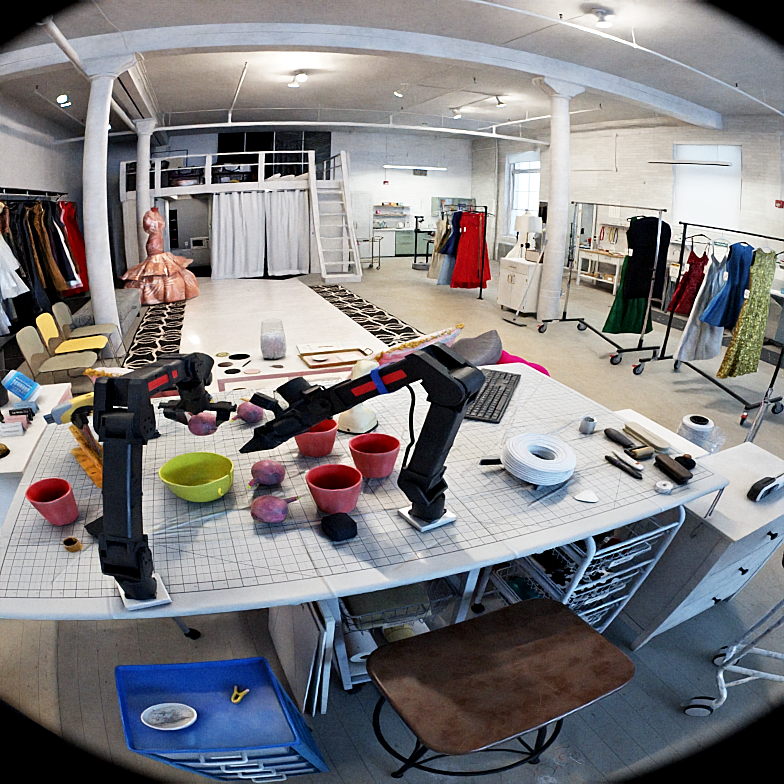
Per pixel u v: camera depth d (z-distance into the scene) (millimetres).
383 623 1017
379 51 3758
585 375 4144
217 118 8076
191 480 1060
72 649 1218
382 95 6798
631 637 1399
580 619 870
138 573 663
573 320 5517
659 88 4617
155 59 3852
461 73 5246
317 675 932
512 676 723
